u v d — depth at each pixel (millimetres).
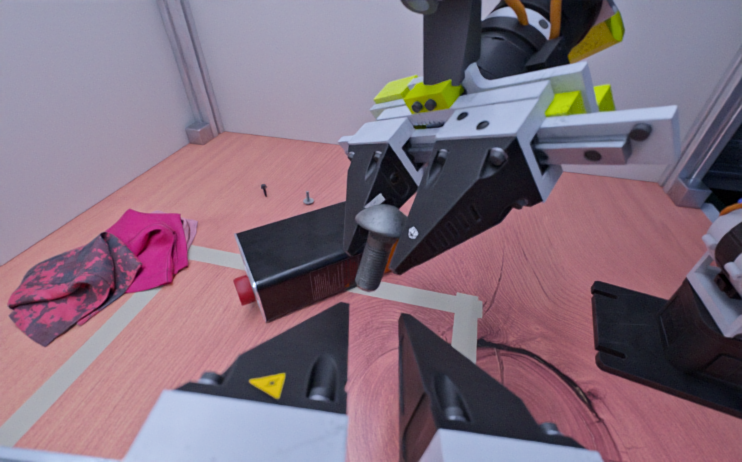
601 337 376
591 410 326
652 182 652
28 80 464
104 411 322
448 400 101
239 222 546
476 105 161
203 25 678
